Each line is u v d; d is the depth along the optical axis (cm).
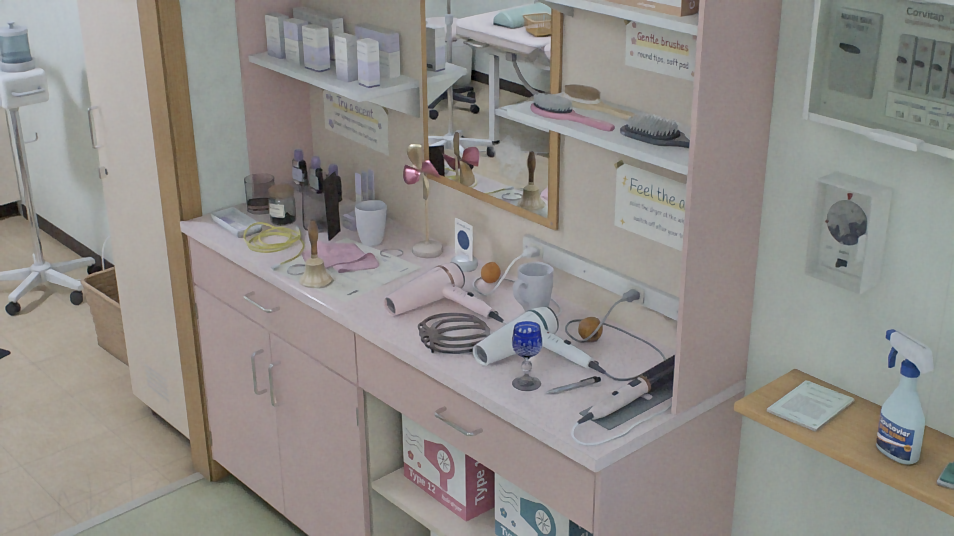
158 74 325.7
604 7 233.8
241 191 352.0
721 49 220.4
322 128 355.3
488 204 307.7
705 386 251.6
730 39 221.3
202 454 375.2
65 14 472.3
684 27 220.7
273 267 310.5
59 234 541.5
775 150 239.3
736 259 244.9
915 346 211.9
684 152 236.4
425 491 303.9
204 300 346.4
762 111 235.1
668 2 225.1
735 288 247.9
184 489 373.4
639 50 255.8
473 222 314.3
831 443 225.5
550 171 285.1
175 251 348.8
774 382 245.6
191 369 363.6
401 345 274.9
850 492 249.4
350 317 287.4
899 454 218.7
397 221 339.9
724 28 219.1
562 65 274.1
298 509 338.8
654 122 245.5
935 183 215.7
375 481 308.2
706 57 218.2
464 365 266.6
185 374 367.9
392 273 309.2
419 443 299.9
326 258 316.2
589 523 242.8
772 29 229.0
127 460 387.7
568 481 244.1
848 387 242.3
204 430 369.2
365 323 284.7
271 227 336.7
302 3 344.3
